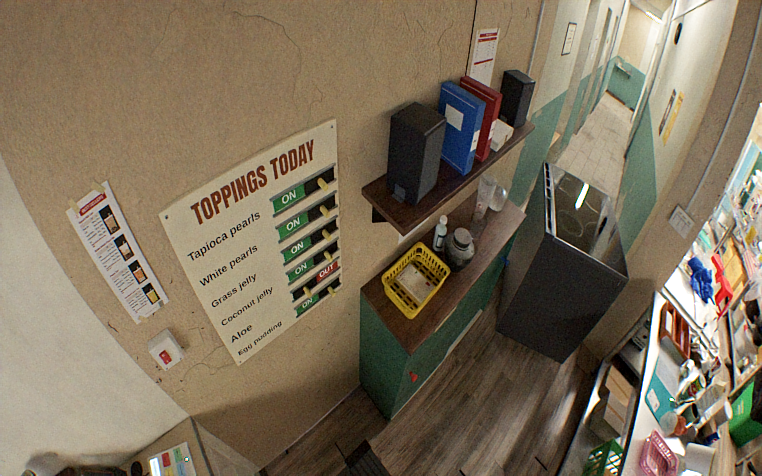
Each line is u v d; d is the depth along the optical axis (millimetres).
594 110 5500
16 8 126
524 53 1271
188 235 542
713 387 624
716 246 2681
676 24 1947
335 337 1261
